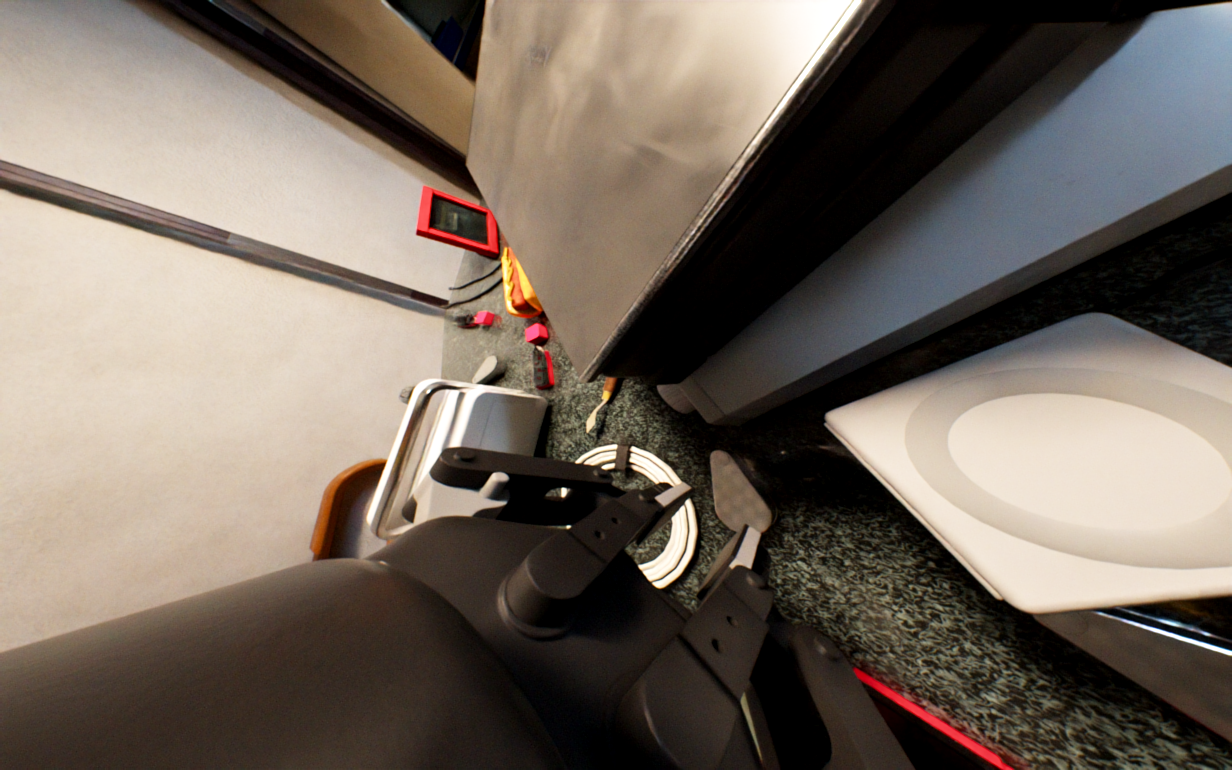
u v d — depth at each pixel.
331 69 1.127
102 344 0.740
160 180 0.821
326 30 1.026
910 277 0.132
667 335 0.122
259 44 0.930
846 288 0.145
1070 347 0.086
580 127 0.129
